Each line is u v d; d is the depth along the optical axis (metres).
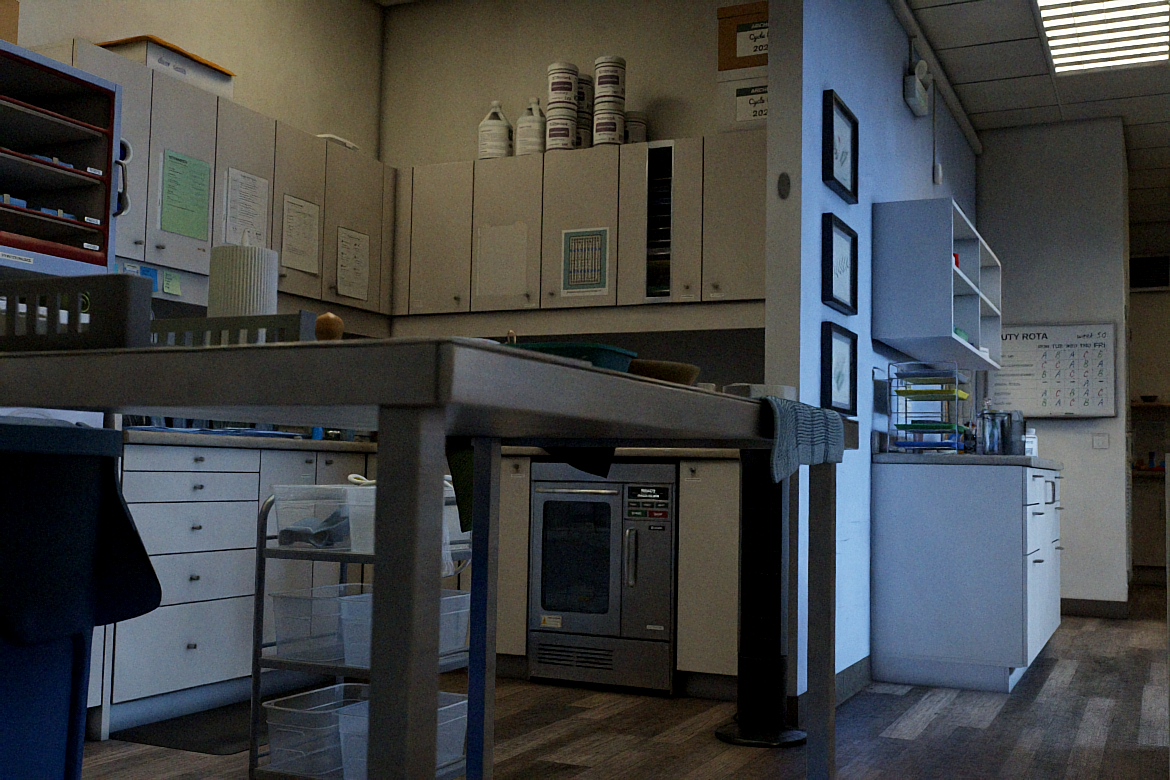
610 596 4.514
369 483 2.737
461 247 5.249
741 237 4.702
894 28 5.446
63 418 3.438
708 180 4.777
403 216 5.391
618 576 4.506
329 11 5.544
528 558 4.687
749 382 4.999
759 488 3.860
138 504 3.665
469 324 5.228
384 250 5.335
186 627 3.840
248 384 0.881
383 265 5.327
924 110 5.784
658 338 5.188
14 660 1.468
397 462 0.835
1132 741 3.816
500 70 5.622
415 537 0.826
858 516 4.705
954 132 7.002
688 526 4.410
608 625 4.510
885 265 4.942
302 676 4.460
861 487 4.757
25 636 1.465
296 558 2.624
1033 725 4.034
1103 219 7.439
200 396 0.900
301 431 5.123
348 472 4.611
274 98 5.193
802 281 4.008
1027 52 6.367
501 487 4.755
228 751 3.417
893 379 5.344
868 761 3.475
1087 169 7.498
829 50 4.369
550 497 4.650
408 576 0.825
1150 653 5.801
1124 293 7.421
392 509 0.834
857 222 4.743
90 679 3.505
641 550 4.474
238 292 1.313
